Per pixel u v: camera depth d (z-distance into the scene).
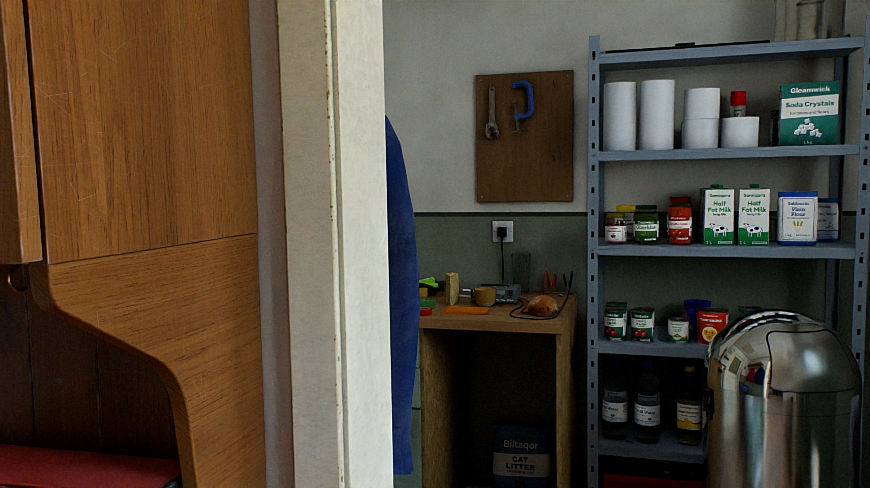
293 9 0.775
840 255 2.300
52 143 0.538
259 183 0.819
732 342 2.035
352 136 0.818
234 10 0.771
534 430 2.893
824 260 2.637
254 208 0.813
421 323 2.419
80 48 0.564
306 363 0.812
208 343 0.730
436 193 3.004
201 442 0.722
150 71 0.642
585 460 2.943
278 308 0.828
